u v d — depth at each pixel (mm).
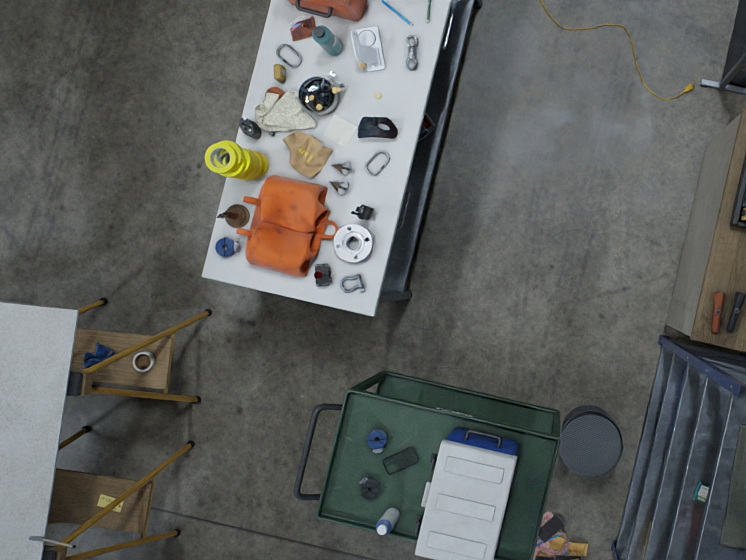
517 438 3208
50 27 4093
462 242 4052
